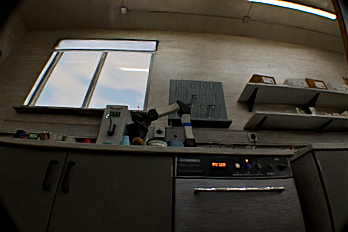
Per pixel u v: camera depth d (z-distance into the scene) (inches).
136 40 90.52
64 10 87.80
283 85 67.15
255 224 27.91
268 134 65.40
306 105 76.17
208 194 30.22
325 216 27.18
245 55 93.04
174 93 74.13
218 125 66.19
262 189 29.25
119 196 29.43
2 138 31.68
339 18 7.55
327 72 92.46
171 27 98.96
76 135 59.79
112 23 96.24
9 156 31.04
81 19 93.13
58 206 27.52
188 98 73.20
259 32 100.02
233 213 28.74
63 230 25.64
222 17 92.50
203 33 101.36
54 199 28.19
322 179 29.22
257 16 91.76
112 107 56.04
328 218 26.39
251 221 28.15
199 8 89.44
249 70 86.68
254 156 35.03
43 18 90.35
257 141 63.48
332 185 28.57
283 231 27.37
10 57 82.27
